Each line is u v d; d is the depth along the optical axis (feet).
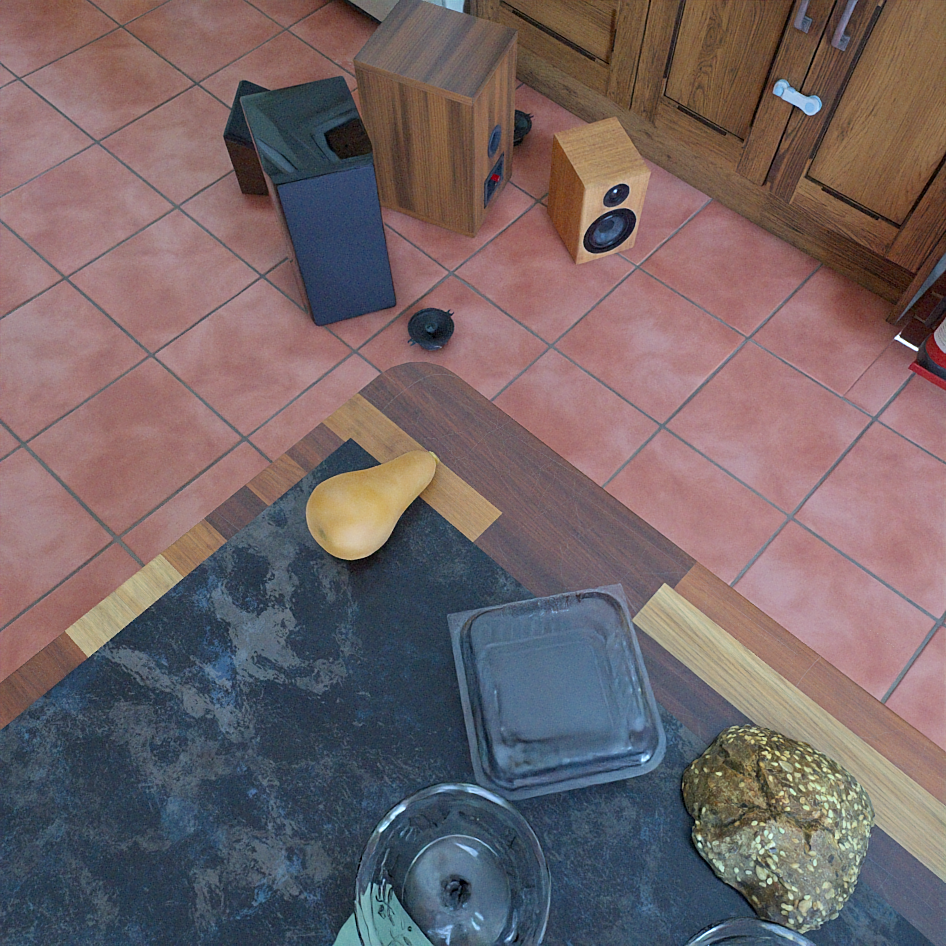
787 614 5.251
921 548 5.468
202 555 2.200
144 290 6.469
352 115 5.563
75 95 7.476
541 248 6.695
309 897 1.824
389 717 2.000
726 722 2.000
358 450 2.349
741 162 6.288
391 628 2.103
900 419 5.930
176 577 2.171
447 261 6.630
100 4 8.045
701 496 5.639
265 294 6.463
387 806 1.908
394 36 5.922
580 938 1.790
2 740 1.982
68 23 7.906
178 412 5.948
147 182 7.015
